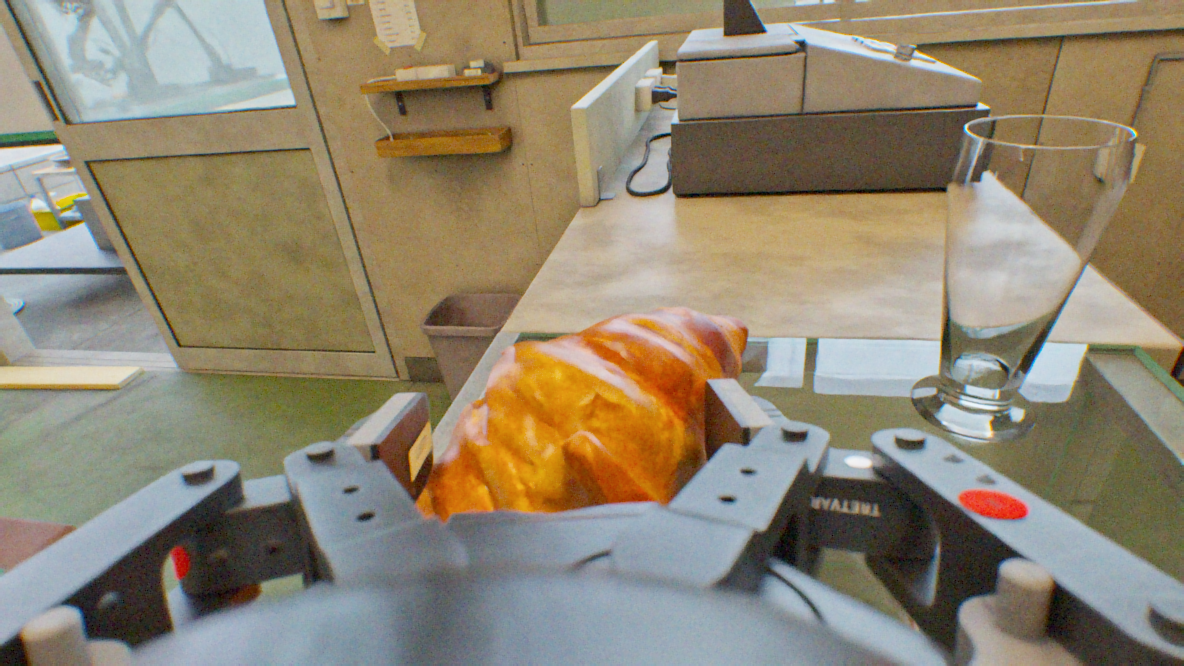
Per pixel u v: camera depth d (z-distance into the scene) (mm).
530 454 134
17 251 3130
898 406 481
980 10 1342
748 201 749
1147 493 1416
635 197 802
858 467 106
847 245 608
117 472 1826
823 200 729
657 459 143
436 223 1786
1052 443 472
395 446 126
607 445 137
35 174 3972
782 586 68
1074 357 433
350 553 62
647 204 773
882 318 480
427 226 1797
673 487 146
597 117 782
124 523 85
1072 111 1339
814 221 673
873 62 666
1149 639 55
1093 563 67
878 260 572
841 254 591
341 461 105
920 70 662
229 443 1905
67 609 66
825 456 104
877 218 664
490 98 1564
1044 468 485
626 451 140
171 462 1846
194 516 91
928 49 1331
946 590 85
